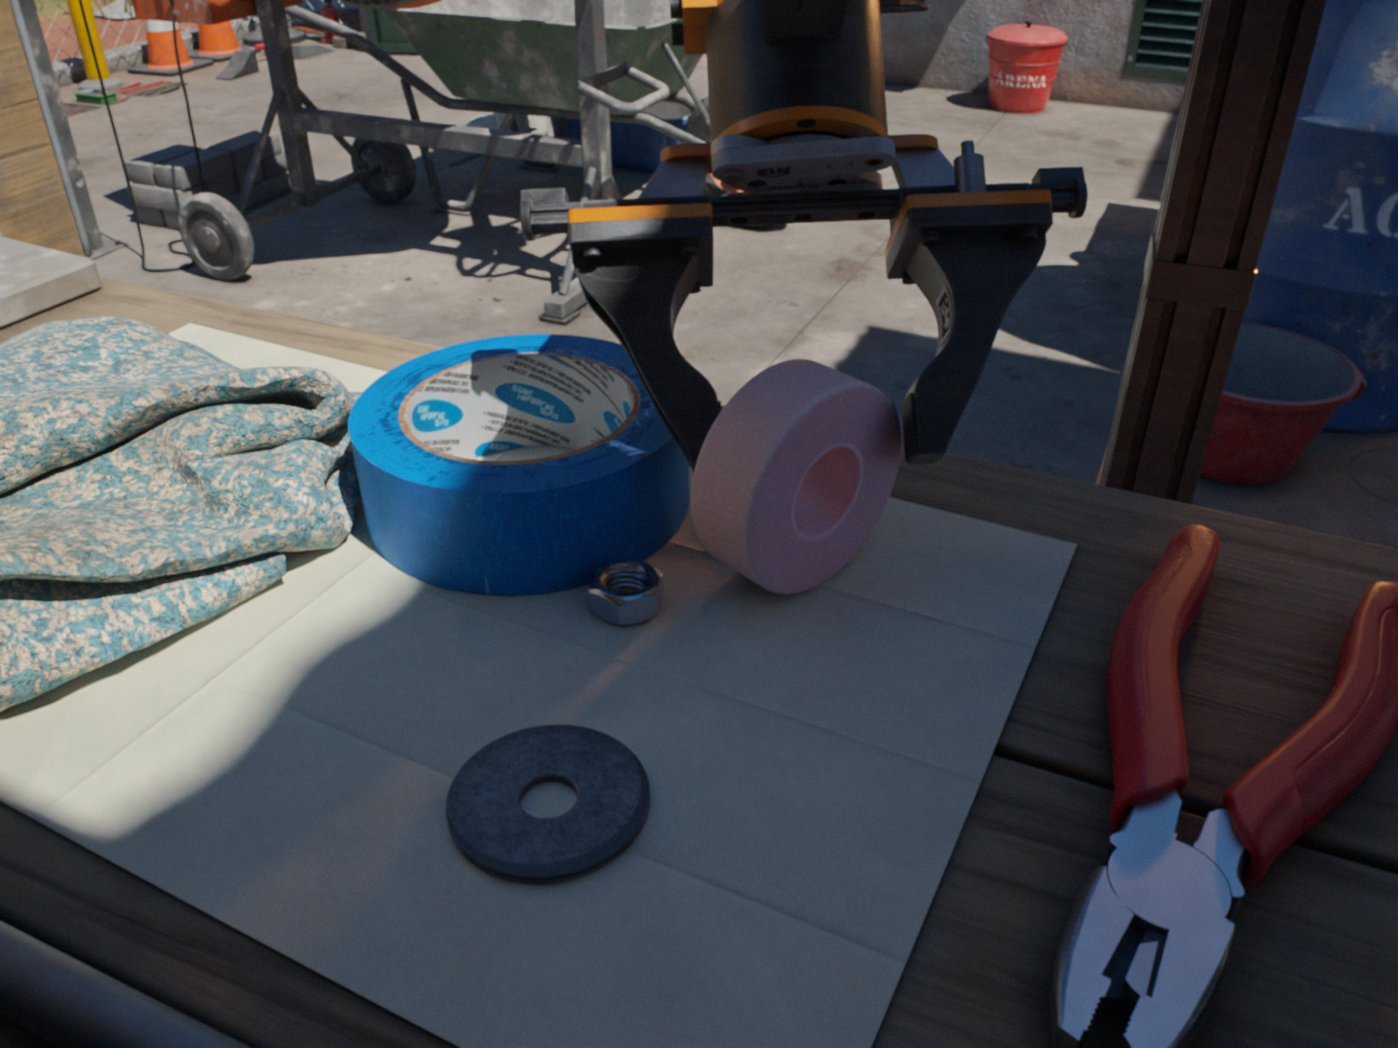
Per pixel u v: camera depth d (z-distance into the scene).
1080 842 0.275
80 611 0.320
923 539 0.382
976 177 0.333
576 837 0.272
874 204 0.352
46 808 0.284
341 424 0.402
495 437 0.429
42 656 0.305
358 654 0.334
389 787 0.290
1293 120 0.651
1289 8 0.630
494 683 0.323
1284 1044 0.230
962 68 4.493
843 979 0.243
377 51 3.144
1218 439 1.962
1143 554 0.376
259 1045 0.232
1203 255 0.707
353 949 0.249
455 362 0.410
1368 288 2.027
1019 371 2.410
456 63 3.041
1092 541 0.382
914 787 0.289
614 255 0.341
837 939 0.251
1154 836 0.259
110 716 0.312
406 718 0.311
